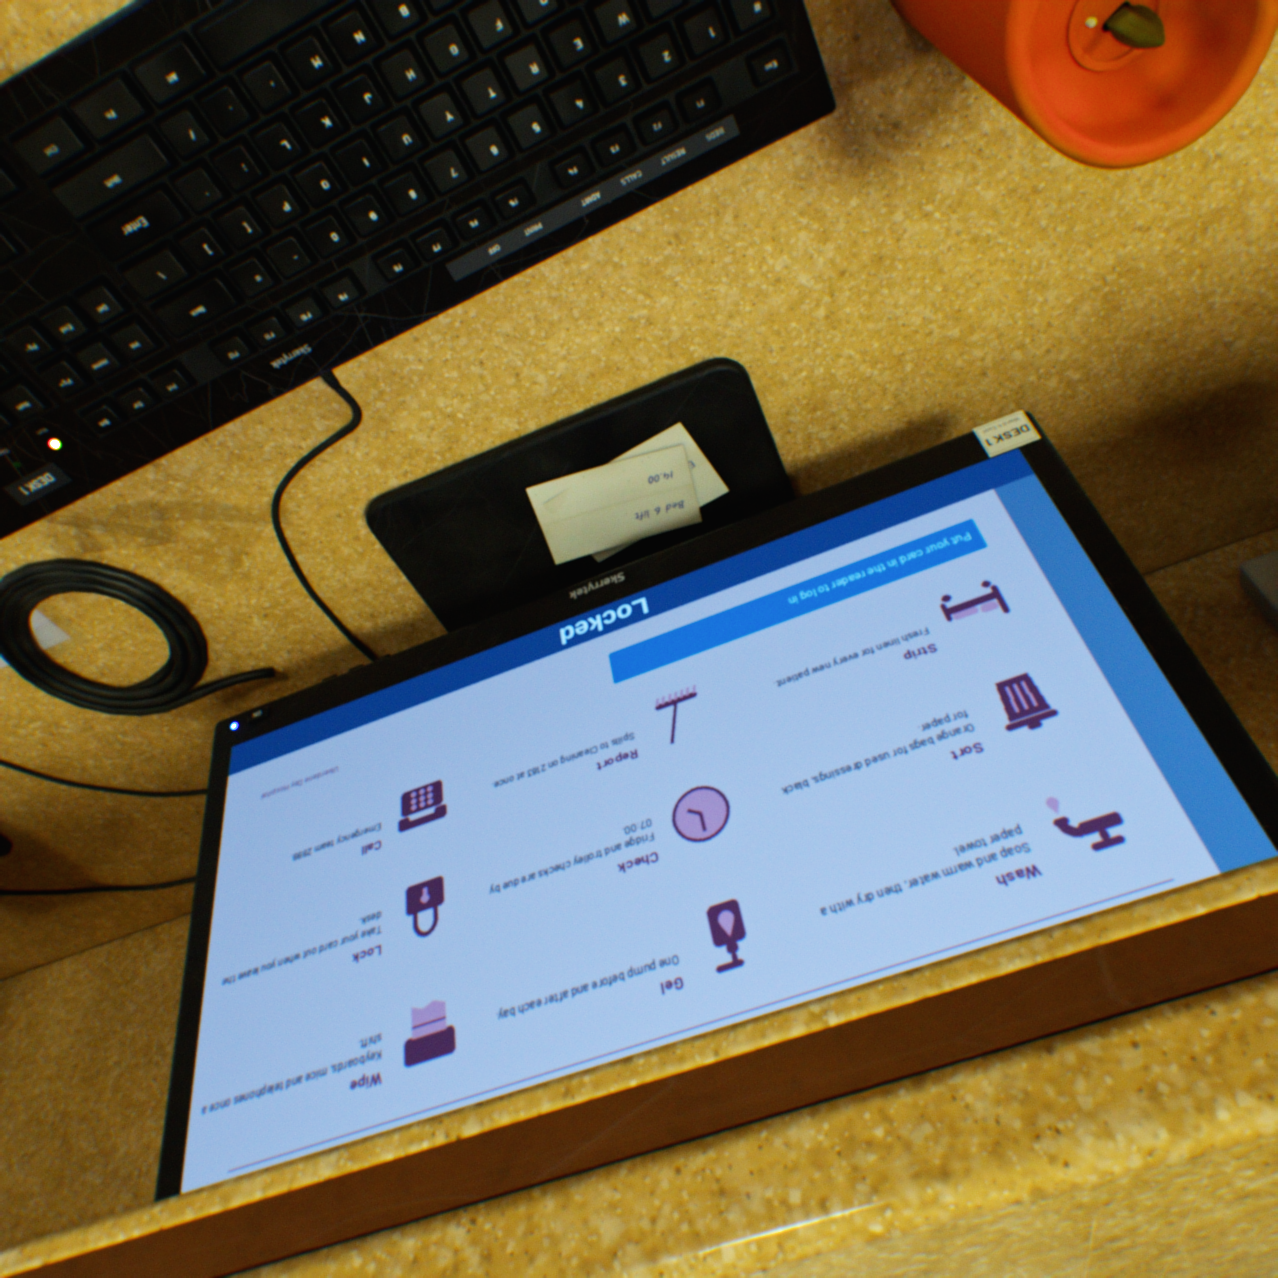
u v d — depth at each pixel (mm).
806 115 421
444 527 553
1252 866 204
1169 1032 190
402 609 605
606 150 416
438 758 488
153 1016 737
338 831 482
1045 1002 202
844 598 461
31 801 673
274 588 581
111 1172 665
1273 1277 270
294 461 526
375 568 581
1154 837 356
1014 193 482
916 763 403
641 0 385
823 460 574
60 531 535
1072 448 594
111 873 738
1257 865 204
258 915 469
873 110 447
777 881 394
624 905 410
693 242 476
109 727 637
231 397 471
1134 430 592
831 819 401
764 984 372
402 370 500
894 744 411
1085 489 618
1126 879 351
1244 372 574
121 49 379
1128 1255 228
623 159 424
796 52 406
